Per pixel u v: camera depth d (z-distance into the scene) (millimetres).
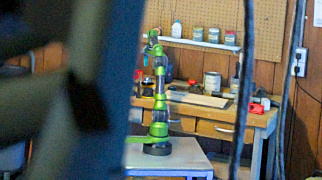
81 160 521
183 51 6463
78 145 509
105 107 520
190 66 6461
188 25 6396
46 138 543
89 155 520
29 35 795
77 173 531
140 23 792
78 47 601
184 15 6397
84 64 596
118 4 581
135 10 591
